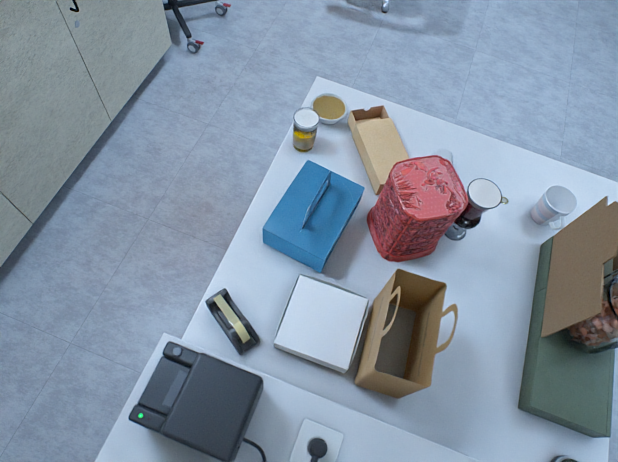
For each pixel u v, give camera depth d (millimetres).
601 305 894
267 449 828
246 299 1112
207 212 2043
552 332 1033
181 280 1887
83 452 1569
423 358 951
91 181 2058
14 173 1645
